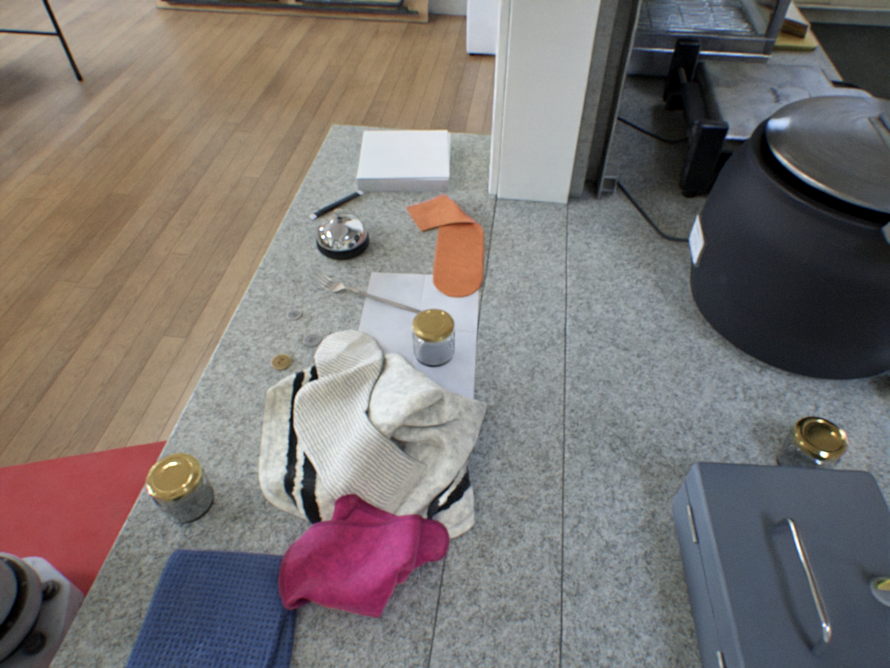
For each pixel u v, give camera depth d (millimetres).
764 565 562
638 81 1408
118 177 2748
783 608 537
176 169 2792
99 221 2533
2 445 1811
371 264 981
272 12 3991
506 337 876
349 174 1152
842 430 770
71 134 2996
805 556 535
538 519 690
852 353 737
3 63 3521
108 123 3068
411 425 713
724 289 790
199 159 2848
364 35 3789
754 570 559
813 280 696
